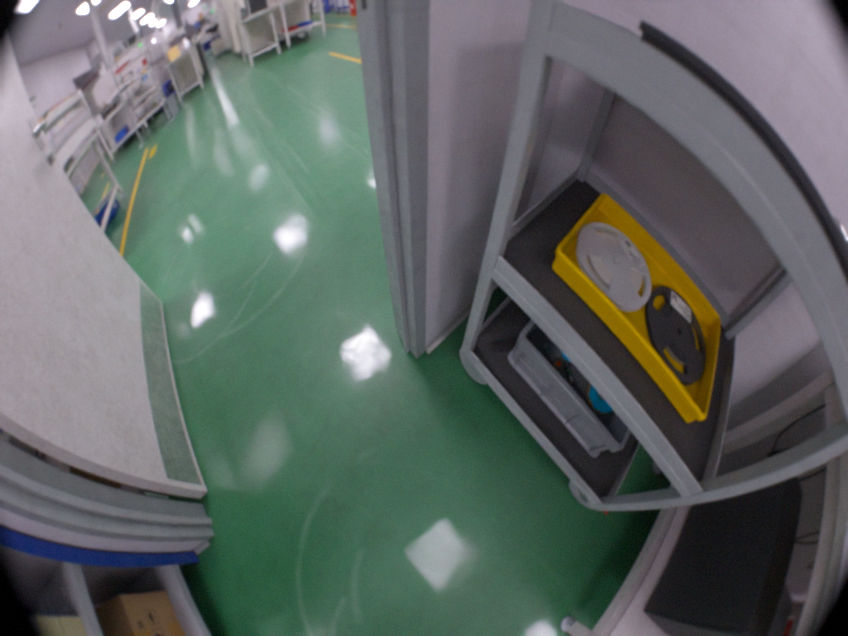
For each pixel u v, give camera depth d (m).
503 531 0.639
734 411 0.413
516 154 0.291
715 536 0.285
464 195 0.528
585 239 0.454
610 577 0.523
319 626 0.480
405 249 0.524
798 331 0.196
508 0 0.275
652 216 0.492
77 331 0.309
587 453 0.579
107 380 0.389
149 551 0.331
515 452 0.748
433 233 0.532
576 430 0.587
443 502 0.684
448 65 0.303
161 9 4.540
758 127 0.090
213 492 0.633
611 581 0.515
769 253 0.244
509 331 0.744
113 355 0.456
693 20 0.188
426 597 0.550
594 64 0.164
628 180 0.506
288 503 0.657
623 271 0.422
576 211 0.521
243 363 0.860
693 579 0.262
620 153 0.490
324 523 0.640
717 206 0.333
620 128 0.457
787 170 0.075
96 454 0.245
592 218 0.501
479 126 0.427
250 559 0.551
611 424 0.588
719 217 0.338
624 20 0.305
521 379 0.679
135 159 2.038
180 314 0.947
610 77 0.160
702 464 0.265
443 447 0.760
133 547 0.273
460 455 0.749
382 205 0.507
